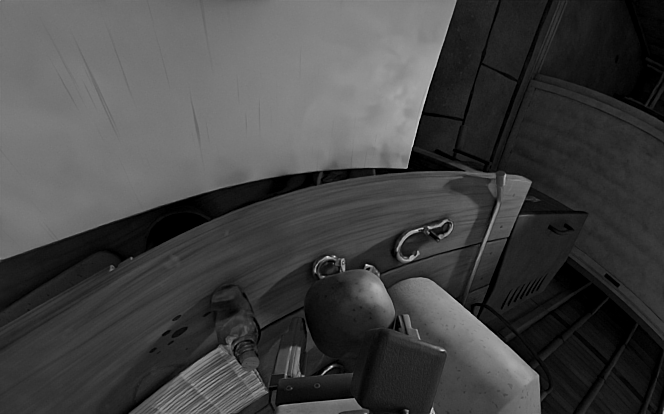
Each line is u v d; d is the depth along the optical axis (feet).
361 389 0.211
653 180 2.467
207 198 0.911
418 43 0.401
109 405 0.298
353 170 1.645
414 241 1.020
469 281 1.608
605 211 3.300
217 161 0.351
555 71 2.299
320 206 0.578
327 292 0.534
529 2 1.054
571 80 2.596
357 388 0.219
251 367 0.485
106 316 0.219
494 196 1.115
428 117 2.263
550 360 3.900
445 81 1.851
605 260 3.847
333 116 0.507
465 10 1.011
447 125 2.545
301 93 0.365
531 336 4.045
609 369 4.187
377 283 0.605
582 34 1.659
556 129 2.794
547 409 3.413
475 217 1.166
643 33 1.674
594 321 4.929
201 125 0.239
